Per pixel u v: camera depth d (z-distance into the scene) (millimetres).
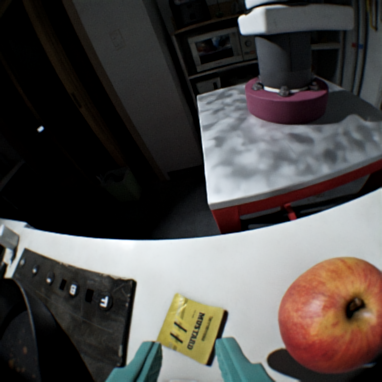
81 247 173
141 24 676
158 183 1504
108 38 713
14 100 2649
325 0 683
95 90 1079
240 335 71
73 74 925
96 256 158
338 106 224
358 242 82
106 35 700
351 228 94
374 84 614
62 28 733
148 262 140
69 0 518
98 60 786
